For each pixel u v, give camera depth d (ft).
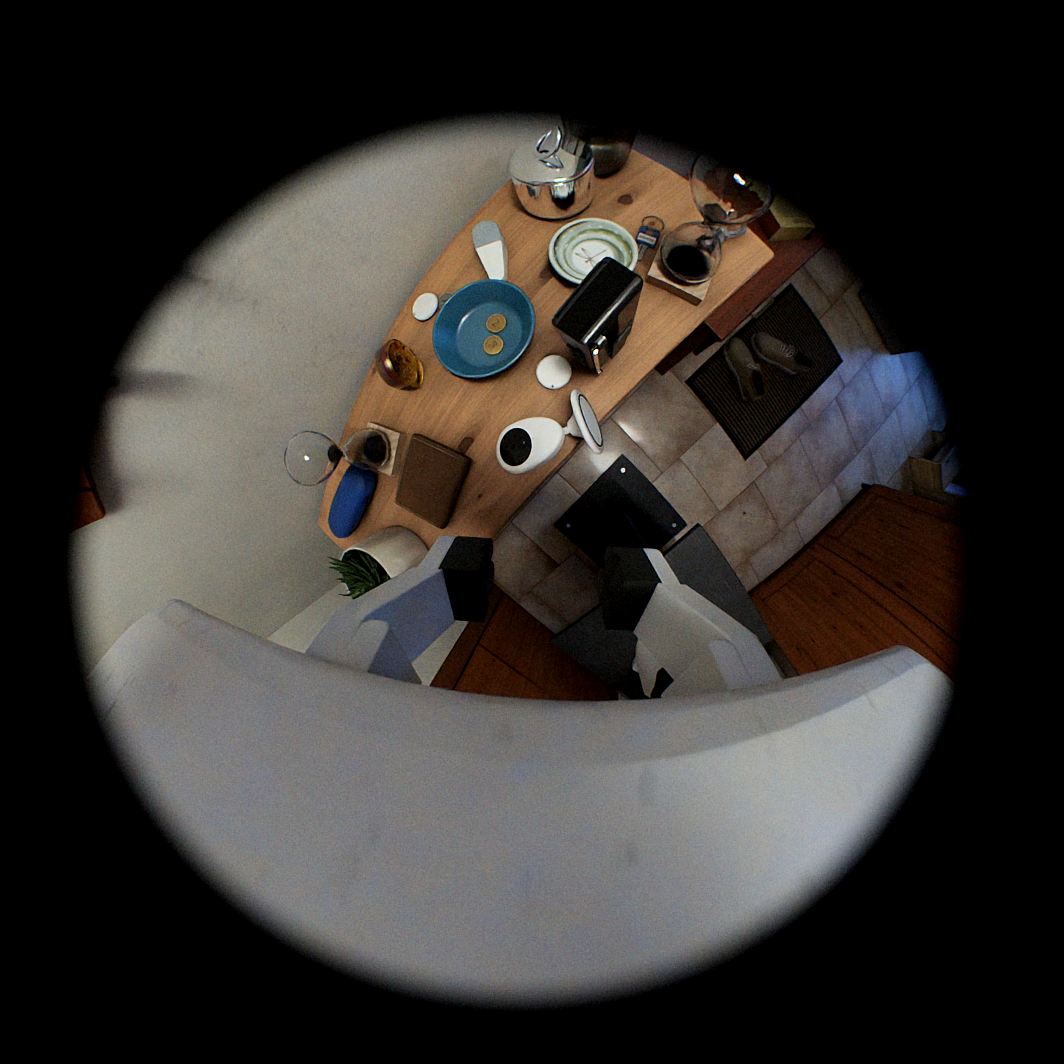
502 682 3.156
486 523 1.104
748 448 2.467
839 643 1.507
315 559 1.735
